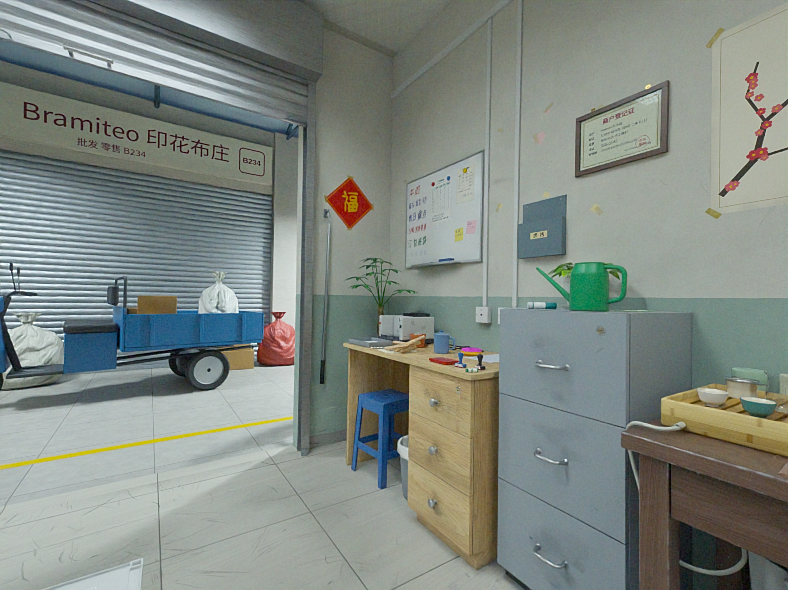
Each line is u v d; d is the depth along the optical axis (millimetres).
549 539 1215
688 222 1291
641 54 1428
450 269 2300
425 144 2537
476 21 2131
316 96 2560
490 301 2025
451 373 1471
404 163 2744
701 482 794
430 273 2464
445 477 1507
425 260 2491
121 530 1638
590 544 1104
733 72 1204
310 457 2392
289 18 2255
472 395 1402
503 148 1972
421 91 2587
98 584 1154
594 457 1098
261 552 1504
